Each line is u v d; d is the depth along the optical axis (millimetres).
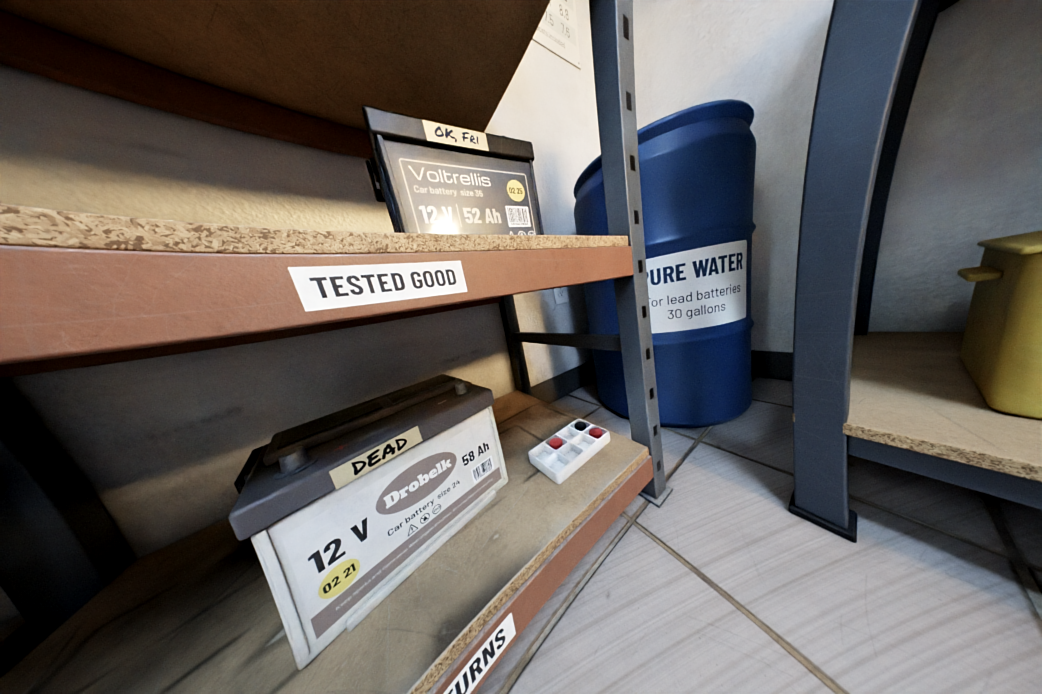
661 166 517
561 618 322
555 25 856
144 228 128
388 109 497
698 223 526
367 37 383
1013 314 309
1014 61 513
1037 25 502
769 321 798
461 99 499
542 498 362
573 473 400
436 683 224
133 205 413
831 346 324
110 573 406
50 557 379
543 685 277
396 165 298
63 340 118
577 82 934
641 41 906
